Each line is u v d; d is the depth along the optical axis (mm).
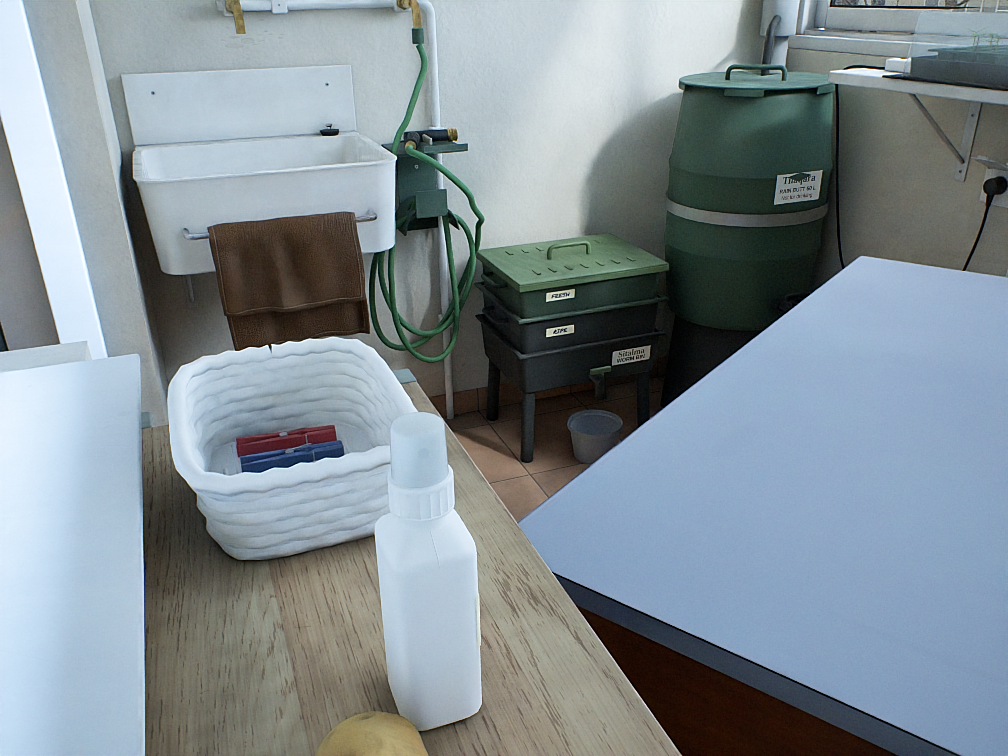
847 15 2293
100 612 408
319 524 523
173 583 513
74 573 436
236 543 516
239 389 655
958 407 938
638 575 685
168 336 2145
